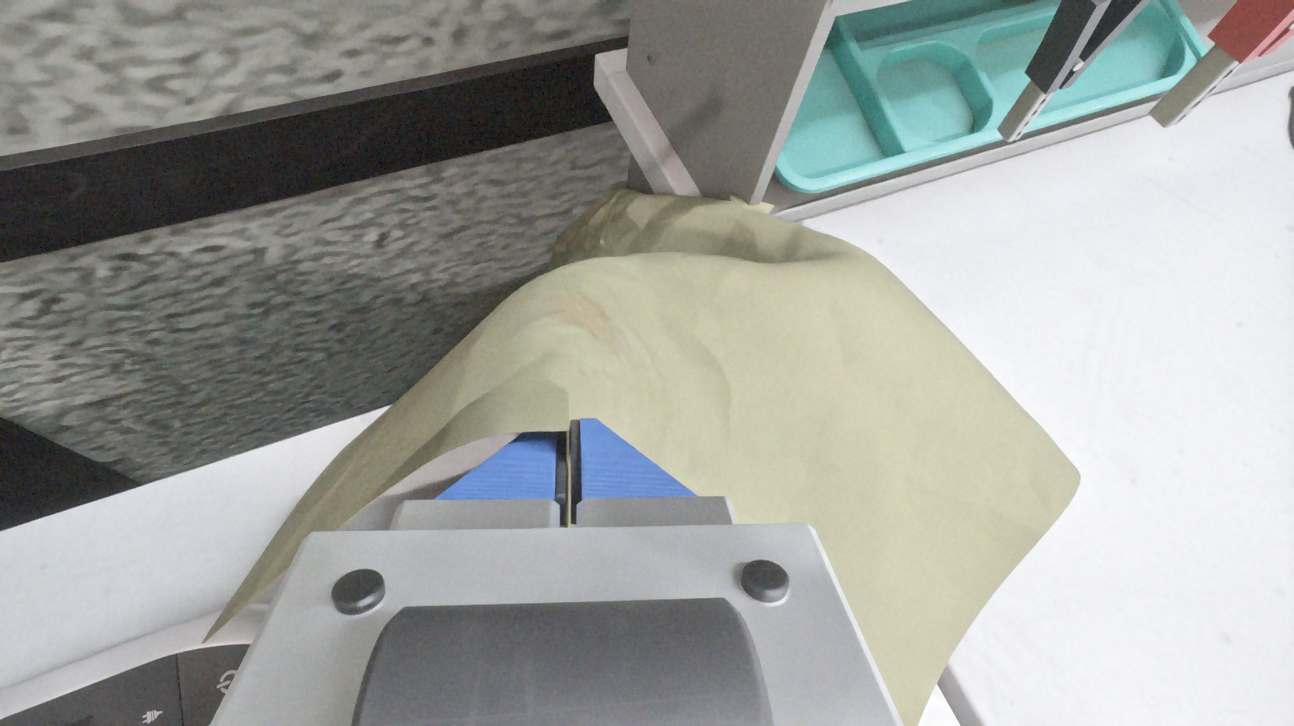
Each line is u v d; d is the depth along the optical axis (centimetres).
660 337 20.9
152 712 17.3
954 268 34.4
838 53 36.0
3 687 22.1
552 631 6.2
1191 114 42.3
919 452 24.9
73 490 67.1
